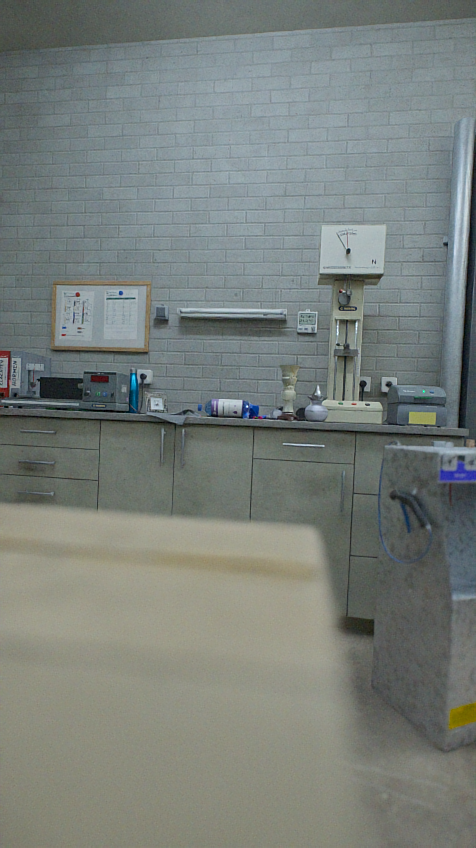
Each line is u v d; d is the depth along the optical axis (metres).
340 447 1.878
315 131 2.512
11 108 2.756
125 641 0.317
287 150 2.535
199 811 0.184
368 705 1.431
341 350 2.152
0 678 0.267
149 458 1.992
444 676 1.247
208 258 2.609
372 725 1.338
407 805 1.062
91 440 2.027
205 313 2.540
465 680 1.259
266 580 0.449
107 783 0.196
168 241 2.639
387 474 1.485
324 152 2.508
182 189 2.621
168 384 2.657
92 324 2.700
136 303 2.660
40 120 2.732
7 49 2.739
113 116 2.669
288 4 2.359
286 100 2.530
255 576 0.459
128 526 0.637
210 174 2.597
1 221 2.780
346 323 2.164
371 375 2.498
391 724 1.346
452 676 1.238
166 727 0.232
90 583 0.419
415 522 1.365
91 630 0.330
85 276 2.713
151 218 2.650
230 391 2.607
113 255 2.686
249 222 2.572
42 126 2.731
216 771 0.205
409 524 1.366
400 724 1.348
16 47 2.721
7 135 2.763
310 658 0.306
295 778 0.204
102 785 0.195
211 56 2.583
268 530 0.648
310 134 2.516
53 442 2.052
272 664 0.296
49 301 2.748
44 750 0.212
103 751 0.214
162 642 0.318
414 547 1.366
